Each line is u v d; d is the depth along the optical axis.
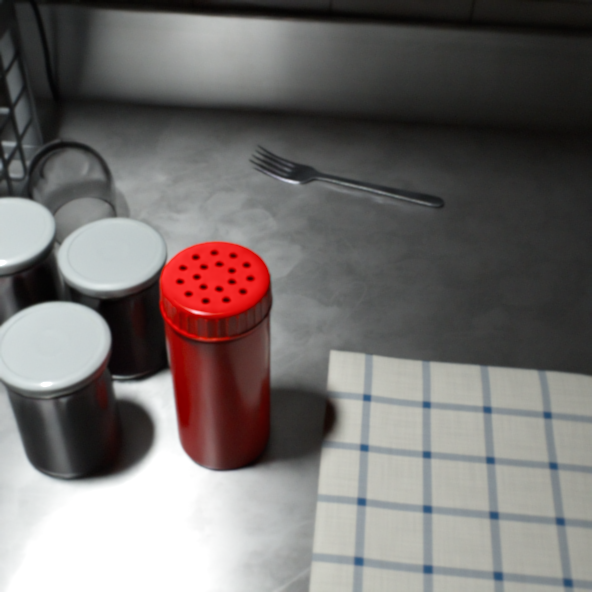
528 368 0.812
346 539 0.683
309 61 1.031
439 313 0.857
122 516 0.703
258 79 1.053
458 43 0.998
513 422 0.762
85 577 0.667
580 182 0.998
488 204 0.970
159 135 1.048
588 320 0.854
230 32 1.015
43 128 1.055
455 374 0.796
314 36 1.009
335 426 0.755
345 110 1.071
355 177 0.999
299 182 0.988
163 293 0.624
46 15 1.022
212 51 1.034
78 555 0.679
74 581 0.665
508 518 0.699
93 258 0.728
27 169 0.959
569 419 0.765
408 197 0.968
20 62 0.926
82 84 1.081
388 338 0.835
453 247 0.922
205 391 0.663
